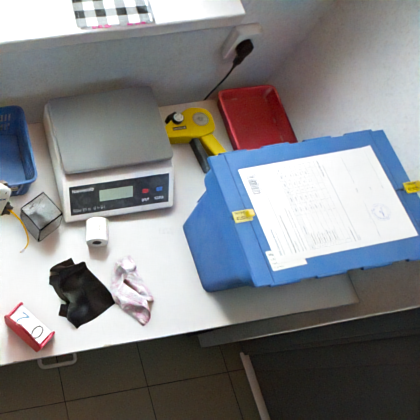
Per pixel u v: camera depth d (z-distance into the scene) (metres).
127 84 1.021
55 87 0.986
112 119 0.938
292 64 1.018
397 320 1.030
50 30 0.787
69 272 0.907
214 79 1.061
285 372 1.508
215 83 1.078
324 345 1.282
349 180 0.736
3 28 0.785
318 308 0.923
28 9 0.801
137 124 0.936
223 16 0.810
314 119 0.979
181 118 1.011
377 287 0.888
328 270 0.684
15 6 0.803
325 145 0.759
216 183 0.736
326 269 0.685
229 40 0.915
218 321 0.908
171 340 1.747
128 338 0.892
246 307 0.920
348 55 0.867
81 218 0.951
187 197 1.000
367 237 0.703
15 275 0.929
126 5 0.806
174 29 0.818
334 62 0.902
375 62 0.813
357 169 0.744
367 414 1.183
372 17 0.805
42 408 1.652
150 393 1.679
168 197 0.958
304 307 0.923
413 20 0.734
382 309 0.885
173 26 0.810
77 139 0.920
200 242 0.891
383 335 1.075
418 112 0.750
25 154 0.973
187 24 0.811
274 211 0.714
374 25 0.803
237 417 1.659
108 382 1.689
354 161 0.749
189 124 1.022
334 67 0.904
